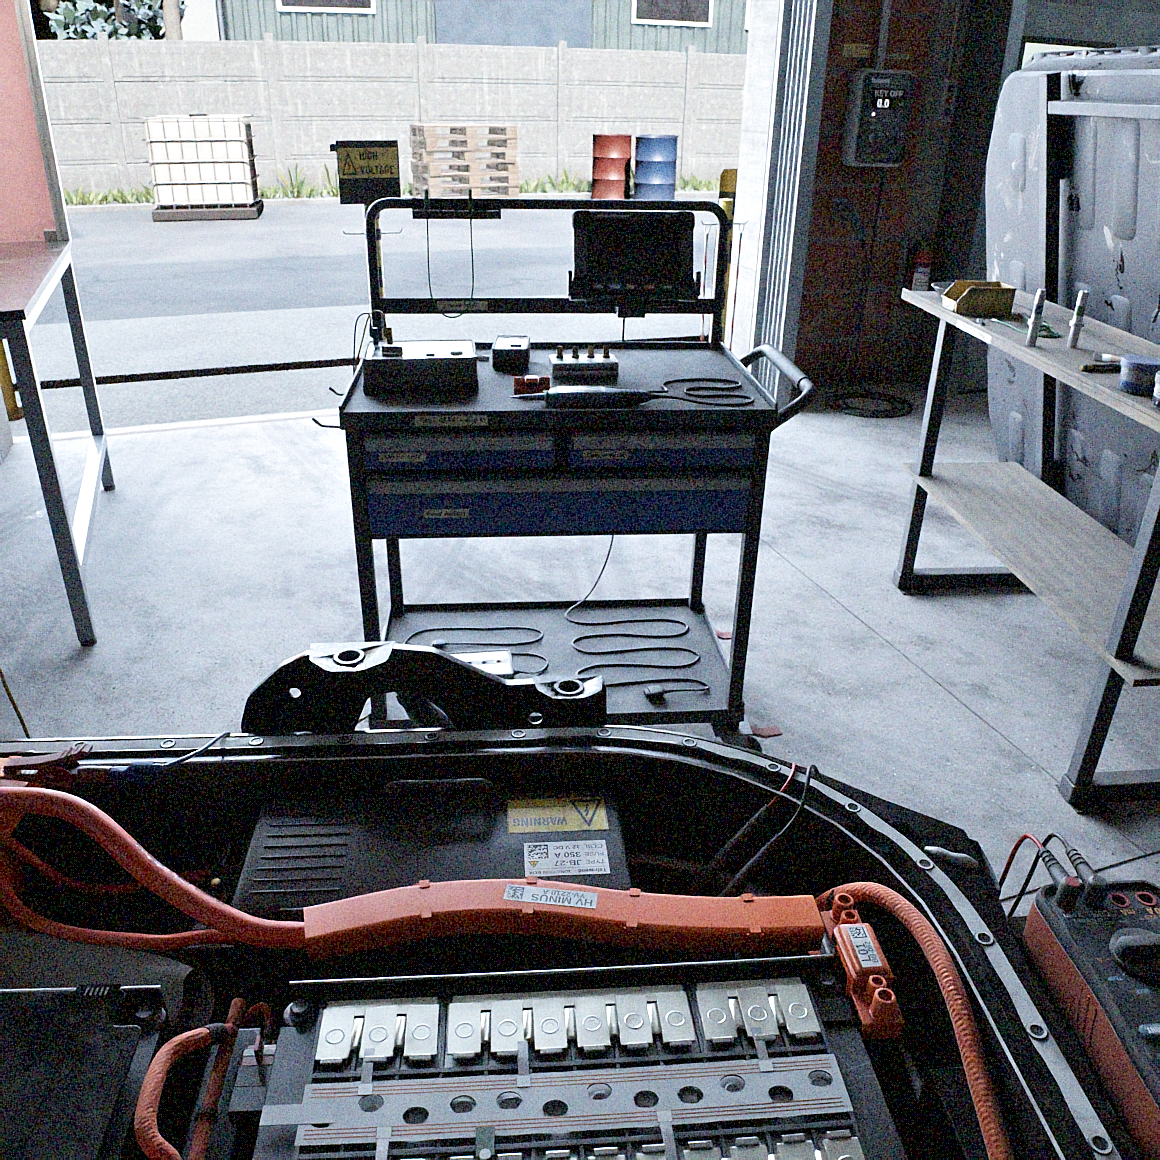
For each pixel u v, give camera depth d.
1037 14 4.376
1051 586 2.234
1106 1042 0.546
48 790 0.669
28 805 0.663
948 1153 0.568
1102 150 2.326
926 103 4.600
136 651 2.635
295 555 3.193
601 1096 0.542
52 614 2.810
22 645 2.650
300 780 0.795
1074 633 2.815
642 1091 0.542
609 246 2.037
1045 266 2.616
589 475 1.830
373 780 0.800
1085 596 2.192
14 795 0.665
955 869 0.691
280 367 5.326
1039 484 2.832
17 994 0.576
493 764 0.802
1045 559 2.366
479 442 1.758
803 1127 0.523
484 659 2.187
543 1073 0.550
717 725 2.143
